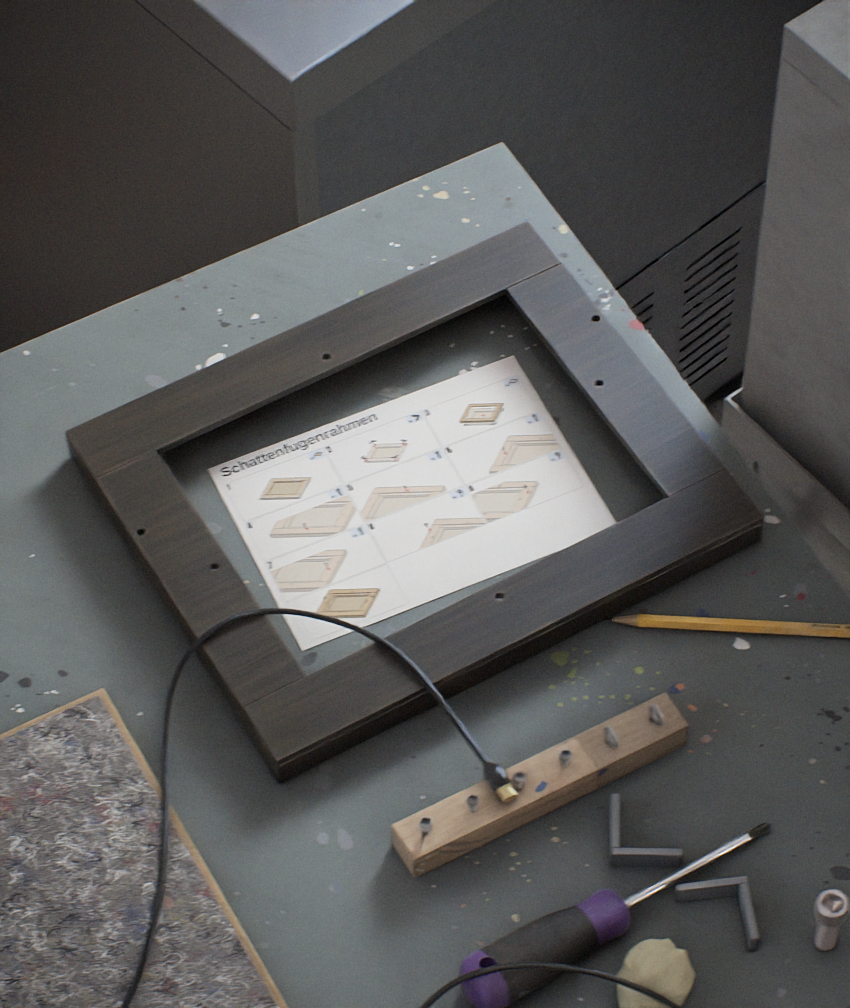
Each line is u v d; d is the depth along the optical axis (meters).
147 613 1.780
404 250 1.944
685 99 2.459
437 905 1.664
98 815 1.689
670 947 1.616
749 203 2.659
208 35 2.097
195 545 1.777
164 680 1.752
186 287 1.927
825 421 1.861
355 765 1.718
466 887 1.671
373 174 2.197
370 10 2.075
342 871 1.677
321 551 1.805
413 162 2.225
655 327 2.682
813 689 1.745
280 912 1.662
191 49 2.136
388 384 1.879
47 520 1.820
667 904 1.663
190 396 1.842
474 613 1.747
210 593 1.756
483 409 1.867
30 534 1.814
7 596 1.788
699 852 1.682
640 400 1.837
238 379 1.849
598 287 1.924
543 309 1.880
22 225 2.618
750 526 1.785
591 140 2.392
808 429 1.884
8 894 1.660
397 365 1.888
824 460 1.889
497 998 1.604
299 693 1.715
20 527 1.818
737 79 2.501
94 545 1.809
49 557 1.804
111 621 1.777
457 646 1.733
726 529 1.780
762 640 1.765
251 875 1.676
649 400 1.837
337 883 1.673
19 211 2.604
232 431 1.859
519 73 2.251
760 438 1.922
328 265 1.937
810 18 1.661
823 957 1.643
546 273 1.897
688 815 1.696
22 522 1.820
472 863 1.680
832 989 1.632
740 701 1.741
